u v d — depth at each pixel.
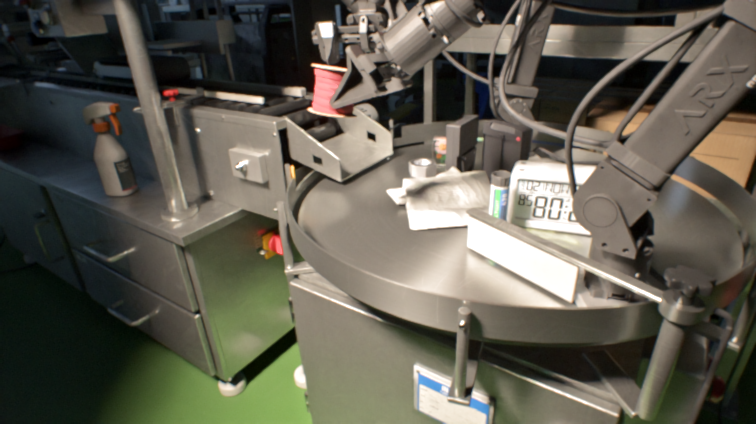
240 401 1.134
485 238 0.575
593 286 0.487
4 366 1.269
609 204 0.430
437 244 0.629
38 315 1.477
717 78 0.354
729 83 0.349
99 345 1.337
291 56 2.375
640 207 0.423
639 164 0.412
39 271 1.725
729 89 0.352
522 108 0.825
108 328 1.407
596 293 0.482
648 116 0.398
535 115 2.415
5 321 1.454
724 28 0.341
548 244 0.497
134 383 1.199
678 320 0.387
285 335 1.350
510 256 0.549
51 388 1.191
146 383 1.197
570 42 0.995
